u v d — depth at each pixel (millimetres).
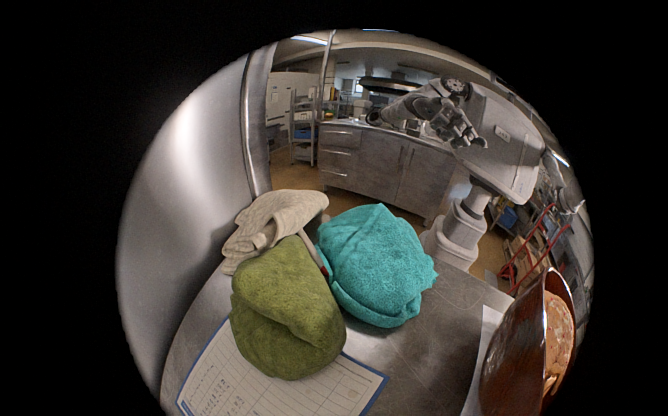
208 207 201
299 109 2634
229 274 241
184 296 195
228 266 242
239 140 185
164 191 95
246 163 244
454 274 288
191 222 176
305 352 145
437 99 142
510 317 139
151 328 100
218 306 208
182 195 136
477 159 401
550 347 57
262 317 168
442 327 228
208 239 227
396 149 1233
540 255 1141
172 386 87
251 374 159
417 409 156
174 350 135
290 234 227
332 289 208
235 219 274
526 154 251
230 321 183
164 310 142
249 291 137
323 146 1451
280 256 175
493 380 109
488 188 510
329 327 153
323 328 148
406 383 179
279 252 178
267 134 1745
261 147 245
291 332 158
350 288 207
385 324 196
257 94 137
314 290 170
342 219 294
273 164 2552
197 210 180
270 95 1766
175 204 129
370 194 1702
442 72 1502
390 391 173
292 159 2424
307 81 2195
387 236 233
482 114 256
